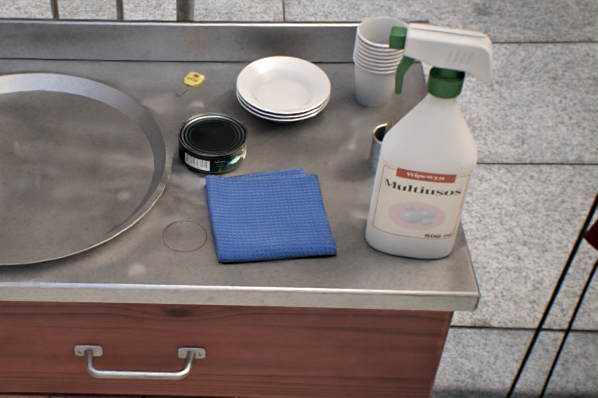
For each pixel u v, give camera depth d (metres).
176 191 1.150
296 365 1.124
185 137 1.175
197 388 1.163
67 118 1.251
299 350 1.104
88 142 1.215
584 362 1.967
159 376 1.086
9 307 1.071
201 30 1.308
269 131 1.230
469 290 1.031
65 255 1.049
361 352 1.102
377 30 1.241
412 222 1.028
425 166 0.974
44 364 1.141
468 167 0.974
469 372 1.949
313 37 1.310
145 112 1.235
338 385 1.147
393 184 1.001
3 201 1.137
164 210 1.126
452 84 0.917
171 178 1.167
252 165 1.183
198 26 1.304
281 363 1.122
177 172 1.175
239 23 1.302
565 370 1.953
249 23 1.302
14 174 1.172
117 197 1.140
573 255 1.149
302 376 1.138
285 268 1.056
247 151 1.202
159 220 1.114
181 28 1.307
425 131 0.955
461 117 0.955
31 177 1.168
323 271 1.052
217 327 1.082
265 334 1.087
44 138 1.222
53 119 1.250
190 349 1.107
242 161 1.181
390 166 0.989
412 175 0.985
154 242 1.088
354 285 1.037
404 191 1.002
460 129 0.954
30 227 1.105
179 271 1.055
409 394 1.152
